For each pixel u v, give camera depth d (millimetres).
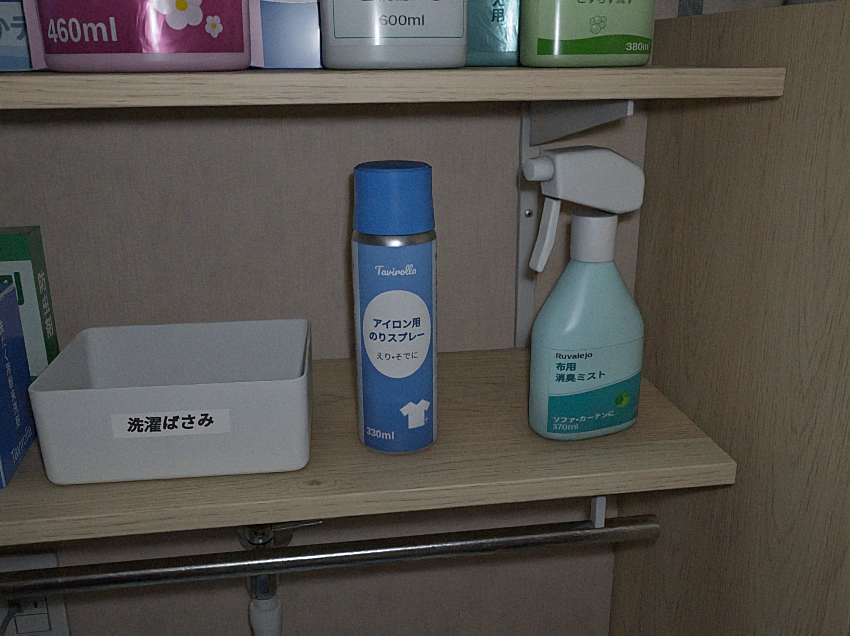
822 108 522
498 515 909
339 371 773
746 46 607
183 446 565
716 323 675
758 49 592
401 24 520
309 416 603
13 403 595
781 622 601
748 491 638
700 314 702
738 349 642
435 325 597
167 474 571
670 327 763
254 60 544
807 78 536
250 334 687
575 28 541
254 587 797
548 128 707
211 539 867
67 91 452
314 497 552
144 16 494
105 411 551
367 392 600
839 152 508
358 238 569
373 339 582
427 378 598
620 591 930
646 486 588
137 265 767
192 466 571
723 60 641
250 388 556
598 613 971
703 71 501
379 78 474
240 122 741
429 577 921
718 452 609
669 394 773
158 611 884
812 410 549
